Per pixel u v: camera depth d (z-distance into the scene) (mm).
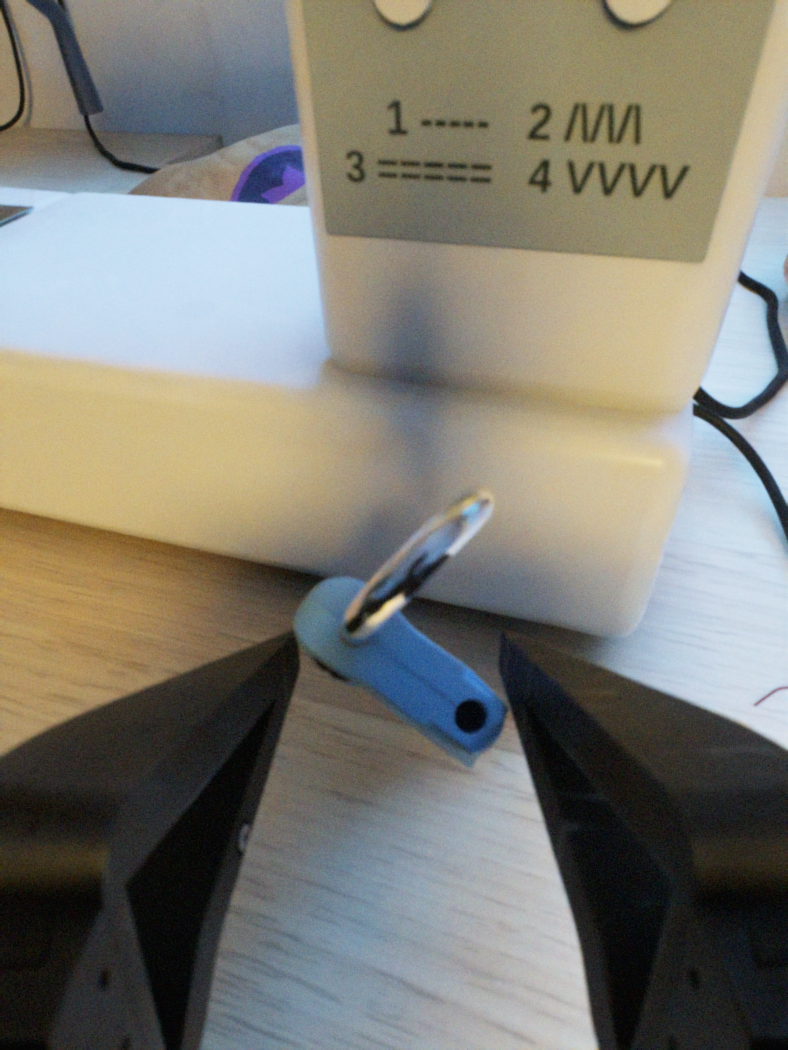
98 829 67
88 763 77
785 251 477
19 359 214
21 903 66
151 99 818
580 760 97
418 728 130
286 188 481
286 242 279
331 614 117
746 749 80
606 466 170
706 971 64
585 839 105
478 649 224
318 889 170
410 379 189
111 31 780
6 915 65
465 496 92
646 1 116
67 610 243
